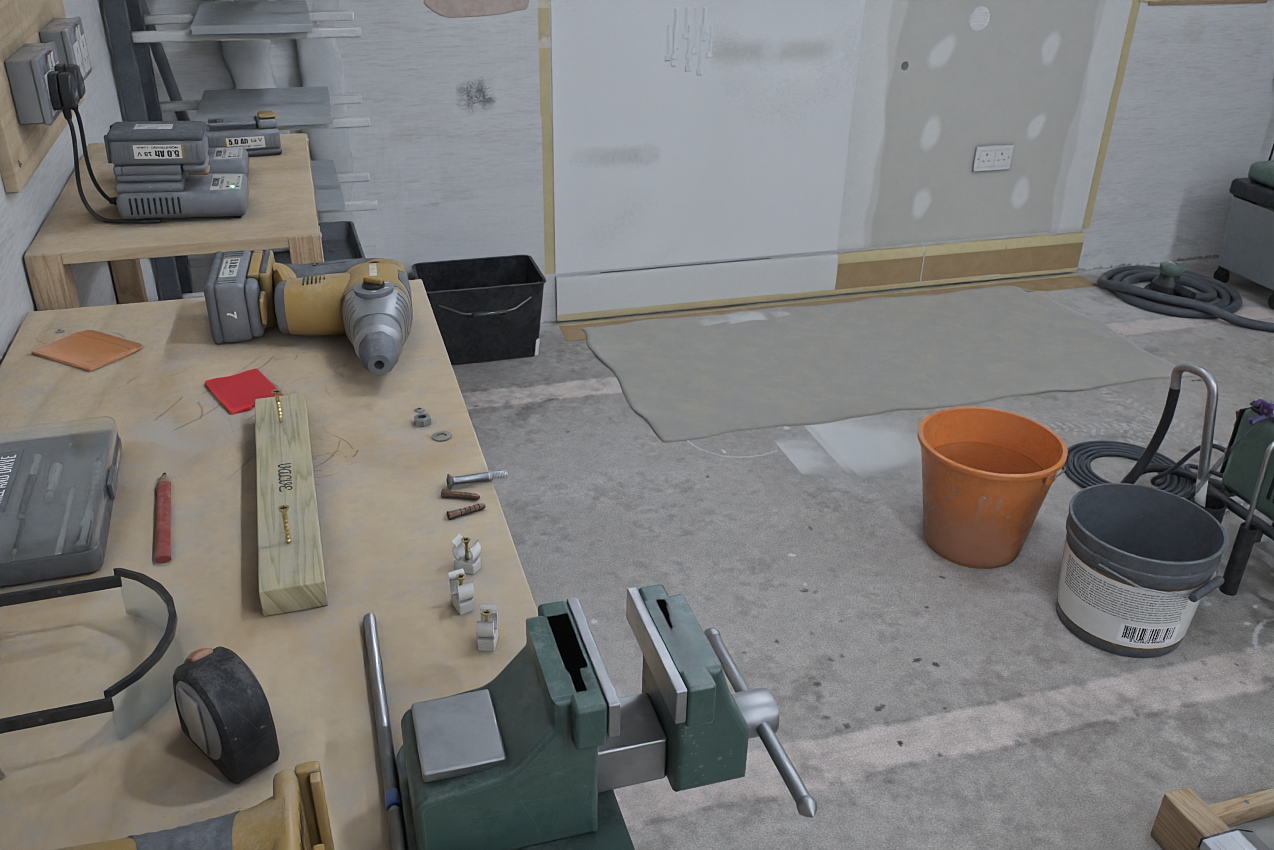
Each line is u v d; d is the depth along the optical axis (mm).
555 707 596
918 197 3738
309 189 1714
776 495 2633
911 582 2331
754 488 2660
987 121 3679
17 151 1406
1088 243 4048
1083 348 3453
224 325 1289
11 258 1383
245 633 831
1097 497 2241
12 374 1219
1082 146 3837
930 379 3227
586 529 2485
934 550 2428
